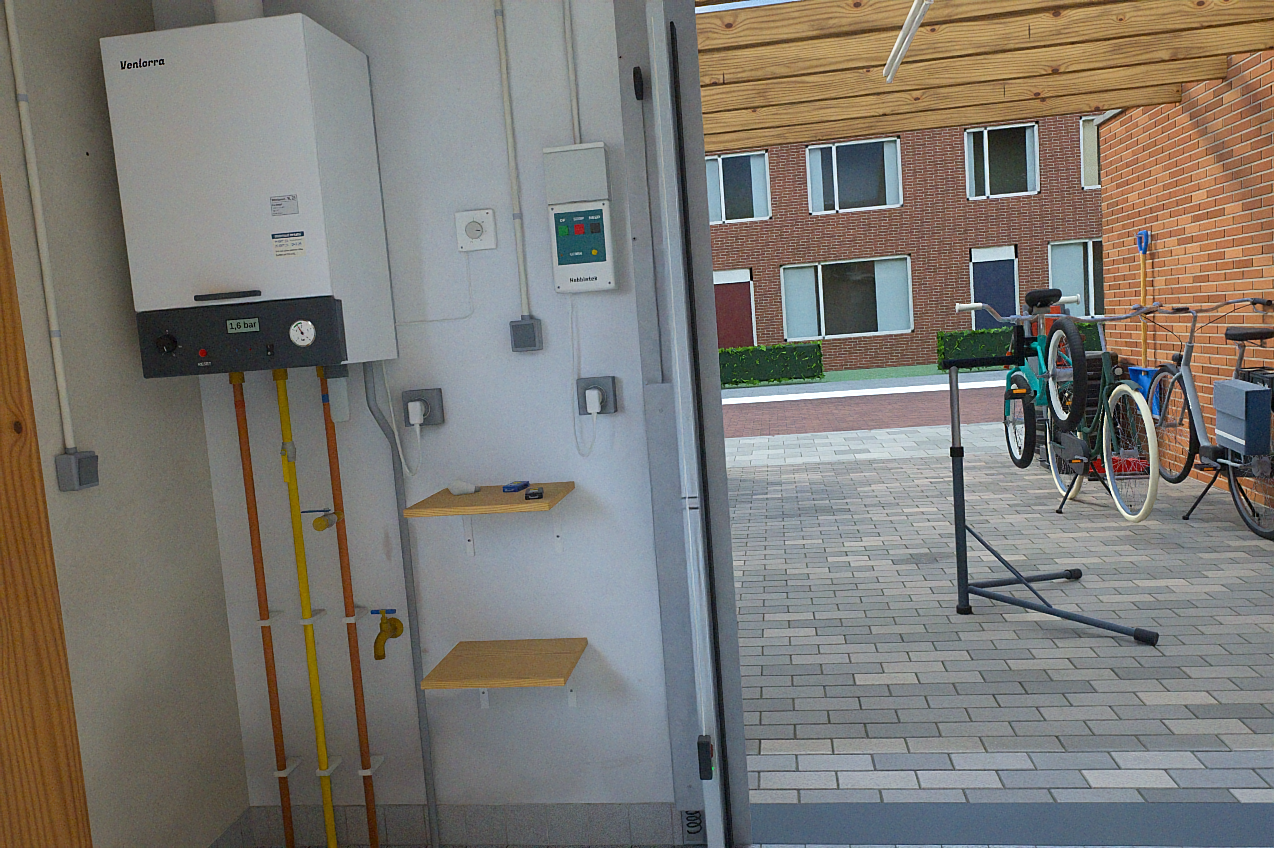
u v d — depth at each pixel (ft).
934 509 19.723
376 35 7.406
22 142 6.201
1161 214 21.622
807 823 7.924
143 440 7.176
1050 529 17.283
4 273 6.002
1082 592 13.509
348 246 6.853
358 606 7.928
